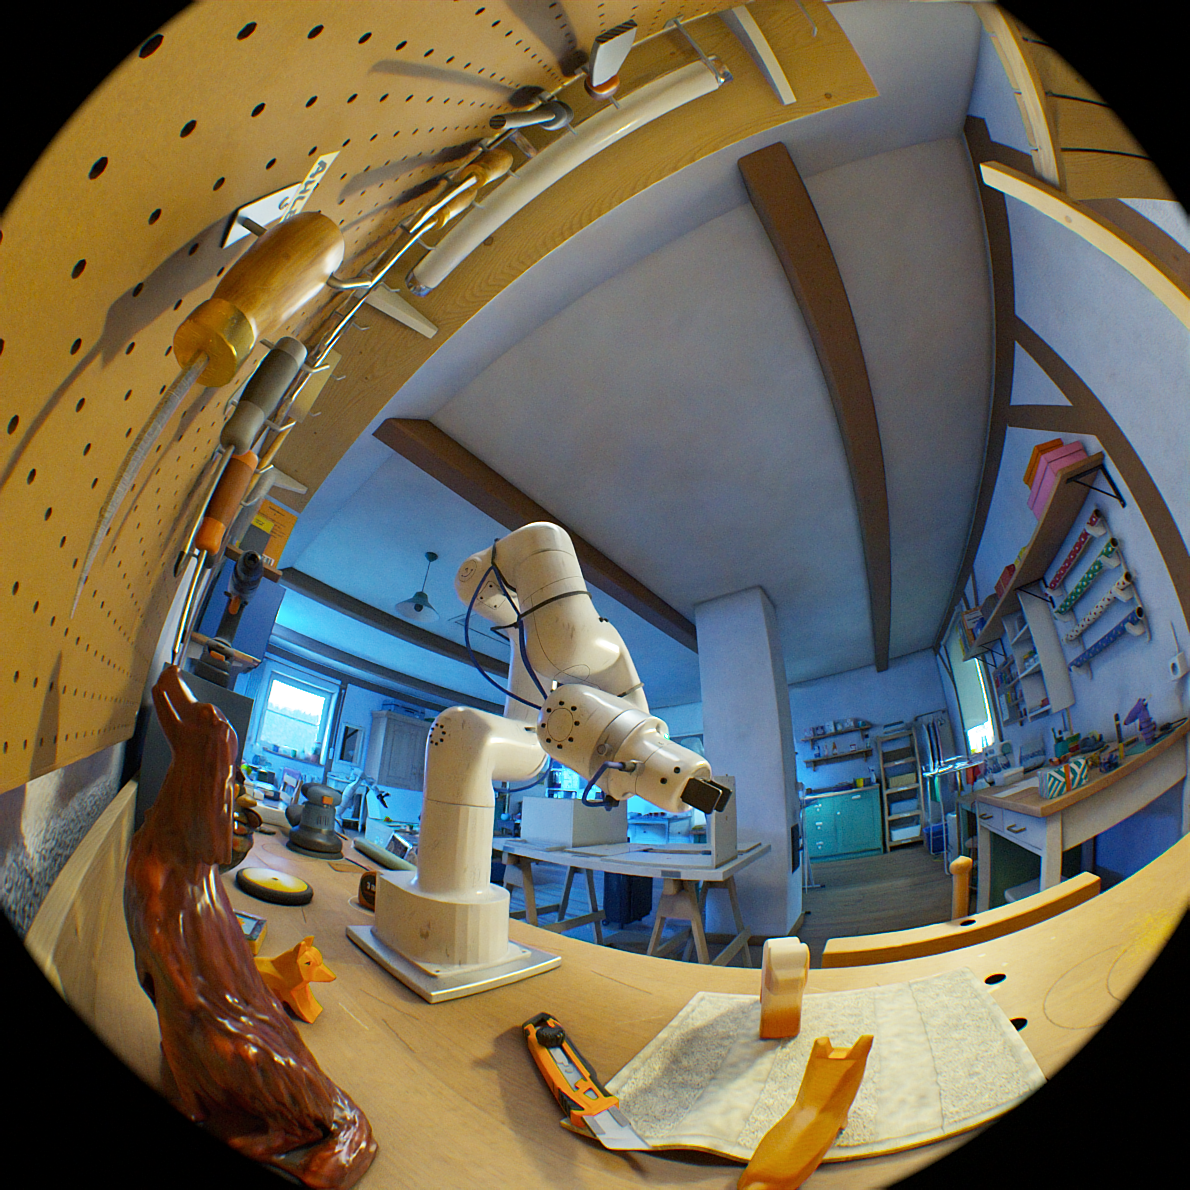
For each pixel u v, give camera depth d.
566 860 1.596
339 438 0.757
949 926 0.203
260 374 0.174
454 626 3.741
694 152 0.333
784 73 0.210
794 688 5.310
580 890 3.322
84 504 0.068
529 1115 0.074
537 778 8.393
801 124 0.551
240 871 0.287
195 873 0.070
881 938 0.247
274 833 0.566
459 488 1.882
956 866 0.261
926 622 3.548
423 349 0.596
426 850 0.324
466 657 4.192
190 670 1.503
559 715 0.337
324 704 5.475
